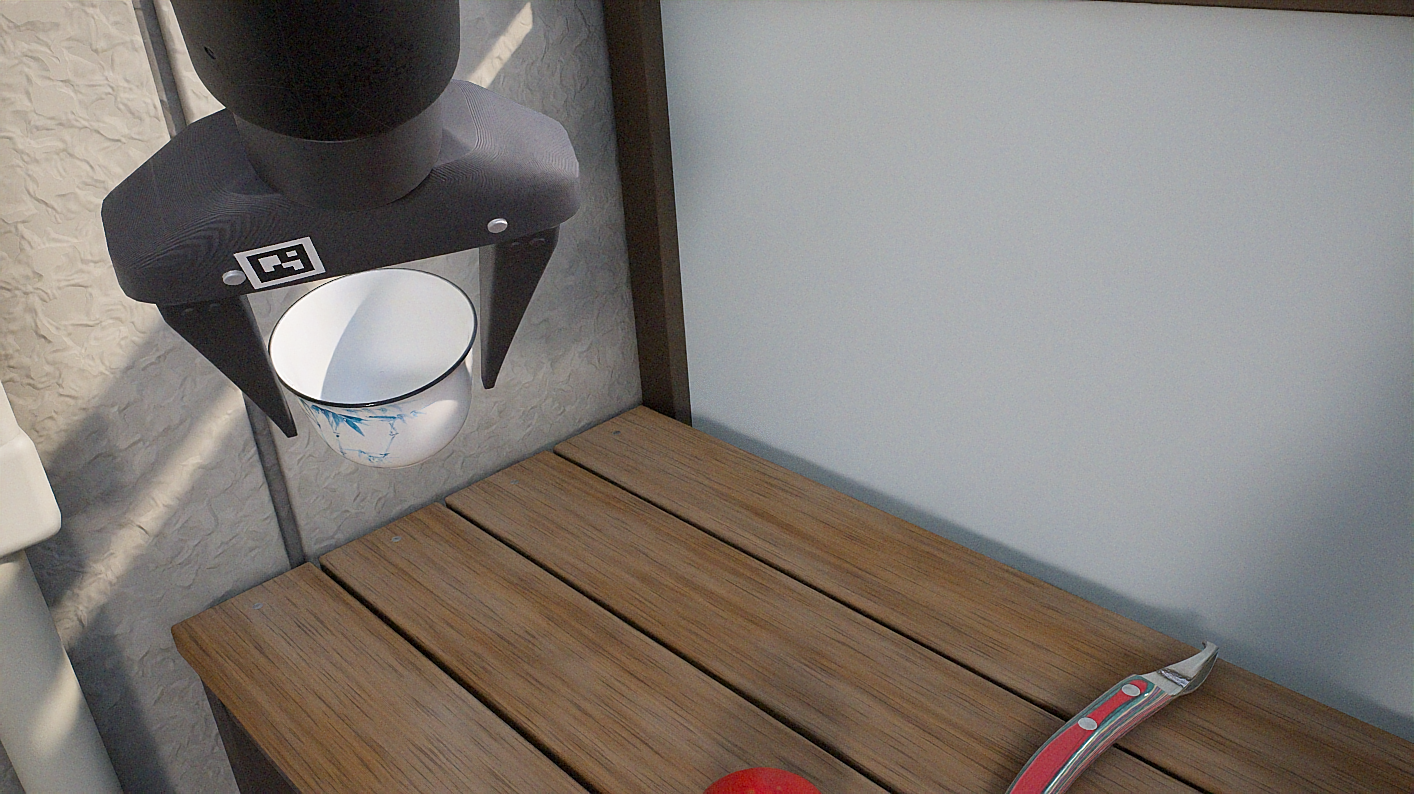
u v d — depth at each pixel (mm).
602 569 650
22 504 524
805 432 779
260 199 271
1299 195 486
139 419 612
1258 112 486
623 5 731
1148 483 593
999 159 588
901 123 625
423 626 611
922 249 647
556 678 566
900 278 666
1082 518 633
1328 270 489
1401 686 533
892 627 593
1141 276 553
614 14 741
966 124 595
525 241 342
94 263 573
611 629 600
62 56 536
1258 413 535
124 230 280
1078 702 530
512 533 691
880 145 641
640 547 669
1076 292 583
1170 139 518
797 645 579
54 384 576
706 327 817
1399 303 473
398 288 463
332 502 714
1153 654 557
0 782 615
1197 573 591
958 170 609
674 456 767
